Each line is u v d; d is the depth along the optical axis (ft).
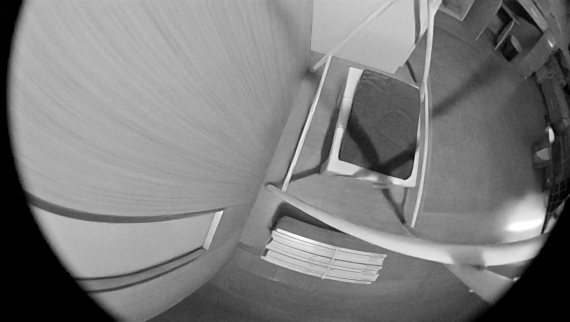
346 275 0.851
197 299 0.950
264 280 1.260
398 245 0.368
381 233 0.463
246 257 1.418
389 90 1.487
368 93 1.479
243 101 0.916
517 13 2.183
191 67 0.487
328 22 2.245
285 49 1.344
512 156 1.591
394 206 1.663
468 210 1.400
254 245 1.506
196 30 0.457
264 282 1.244
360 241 1.287
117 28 0.217
